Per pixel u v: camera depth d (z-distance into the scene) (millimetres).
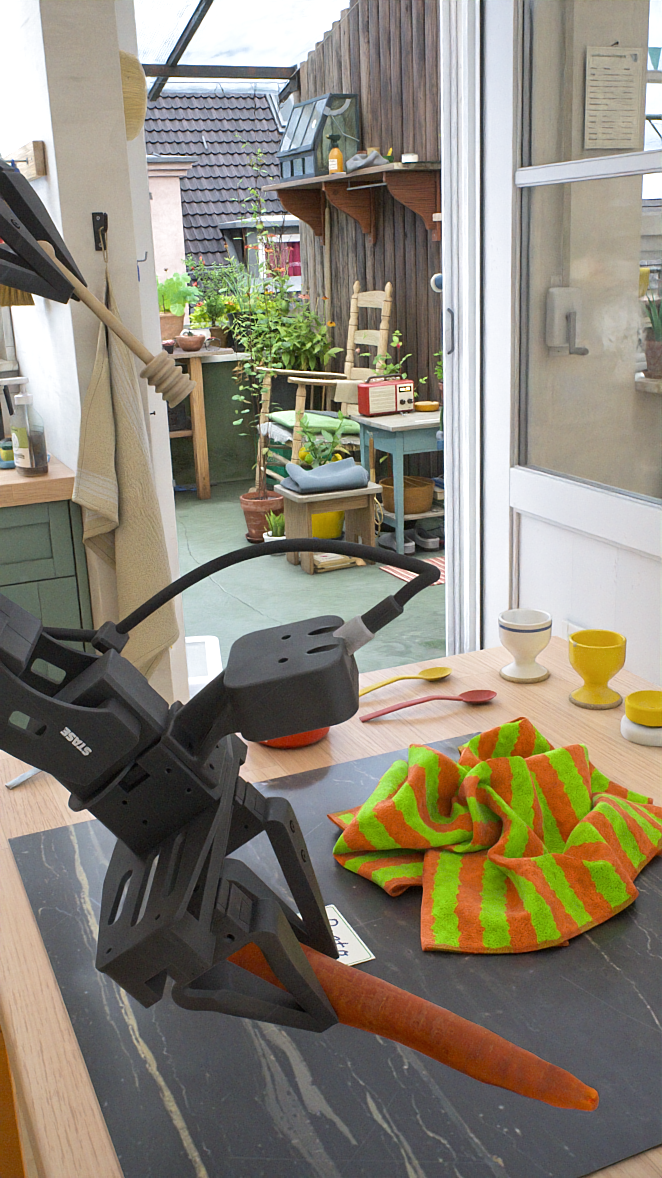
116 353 1874
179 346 6278
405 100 5235
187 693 2870
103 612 2038
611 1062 548
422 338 5432
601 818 703
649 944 638
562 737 909
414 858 724
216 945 441
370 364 5996
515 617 1047
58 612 2087
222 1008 457
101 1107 533
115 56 1811
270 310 6259
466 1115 519
